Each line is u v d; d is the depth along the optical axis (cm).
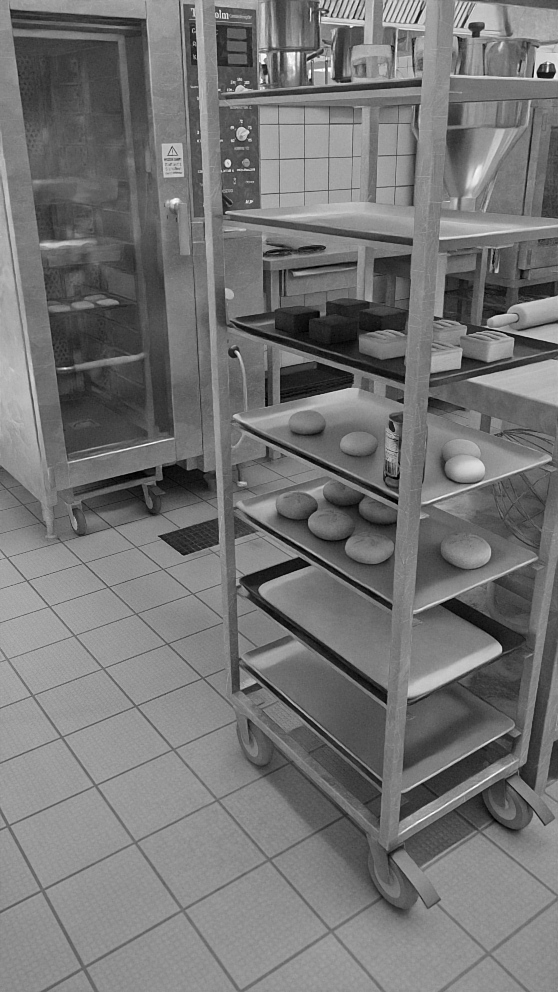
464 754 156.1
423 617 164.1
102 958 145.4
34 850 167.5
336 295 437.4
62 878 161.1
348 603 168.9
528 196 378.4
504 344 128.8
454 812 175.6
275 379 343.6
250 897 156.7
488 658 151.8
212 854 166.1
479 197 401.0
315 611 166.5
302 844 168.2
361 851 166.4
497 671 188.1
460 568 145.8
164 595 259.3
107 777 186.2
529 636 154.5
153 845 168.3
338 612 165.9
